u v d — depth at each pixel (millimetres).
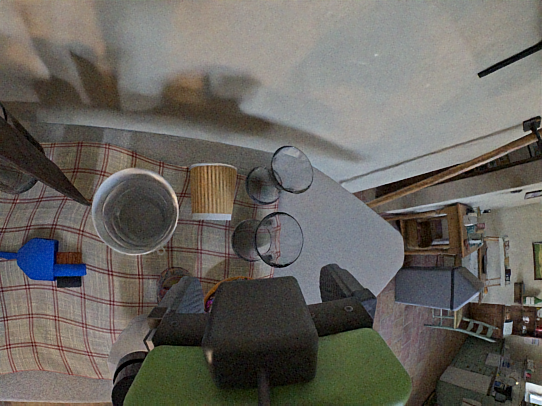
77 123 322
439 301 1421
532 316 2249
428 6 131
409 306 1994
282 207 336
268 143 481
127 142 243
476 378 1948
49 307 164
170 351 64
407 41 182
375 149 497
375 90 281
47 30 131
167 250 246
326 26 182
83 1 118
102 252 209
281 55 228
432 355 2256
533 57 134
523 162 787
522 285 1378
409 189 560
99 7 130
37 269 156
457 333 2920
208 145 296
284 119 380
